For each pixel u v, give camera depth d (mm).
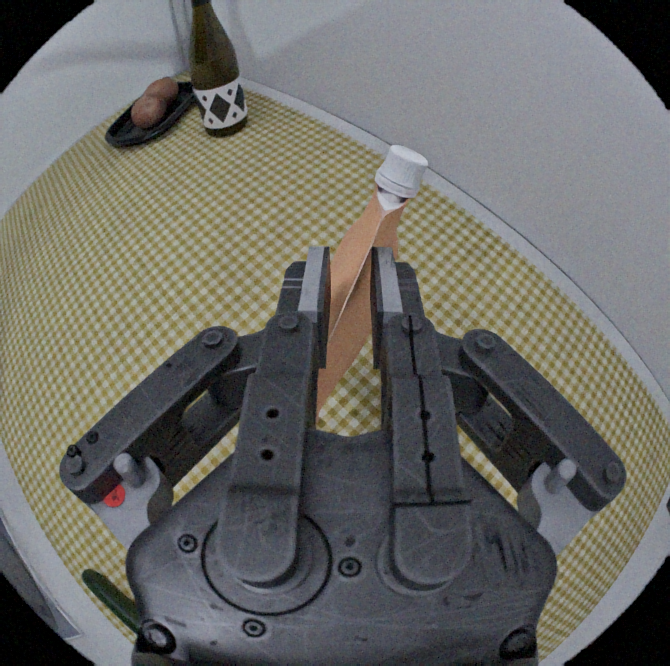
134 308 427
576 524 58
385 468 68
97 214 497
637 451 334
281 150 527
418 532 50
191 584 50
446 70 348
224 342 93
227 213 479
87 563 298
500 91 318
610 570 268
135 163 540
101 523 323
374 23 349
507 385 80
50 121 499
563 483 62
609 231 329
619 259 339
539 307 417
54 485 336
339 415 375
